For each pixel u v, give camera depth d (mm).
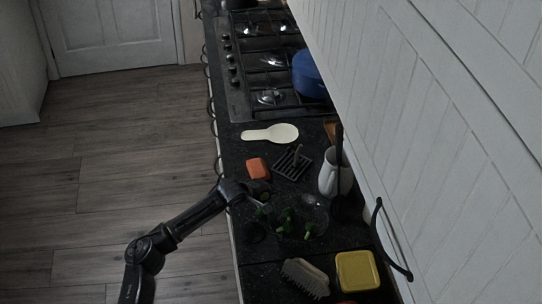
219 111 1777
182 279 2236
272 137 1666
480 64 444
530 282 384
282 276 1248
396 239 726
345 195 1459
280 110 1777
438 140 558
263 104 1802
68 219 2476
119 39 3328
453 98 509
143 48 3415
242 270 1280
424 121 591
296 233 1375
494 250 447
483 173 464
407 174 663
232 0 2313
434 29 539
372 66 753
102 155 2848
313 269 1256
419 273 644
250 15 2328
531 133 374
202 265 2298
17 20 2707
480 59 442
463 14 460
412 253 668
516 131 398
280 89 1868
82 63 3400
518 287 404
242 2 2373
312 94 1747
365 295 1222
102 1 3059
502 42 400
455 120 510
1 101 2802
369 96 785
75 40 3244
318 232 1378
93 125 3053
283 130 1688
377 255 1317
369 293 1227
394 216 727
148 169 2769
